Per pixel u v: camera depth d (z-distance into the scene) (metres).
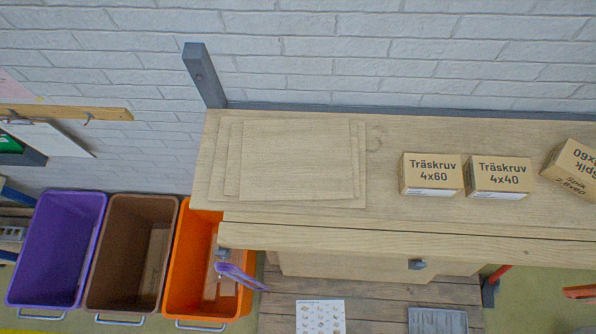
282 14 0.825
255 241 1.212
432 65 0.952
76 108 1.257
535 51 0.882
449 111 1.115
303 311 2.320
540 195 0.976
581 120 1.086
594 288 1.292
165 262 1.944
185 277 2.099
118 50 0.978
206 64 0.946
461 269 2.242
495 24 0.813
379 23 0.831
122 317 2.437
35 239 2.076
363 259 2.003
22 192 2.316
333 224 1.223
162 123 1.343
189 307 2.169
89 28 0.907
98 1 0.825
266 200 0.992
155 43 0.942
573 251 1.160
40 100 1.244
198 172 1.041
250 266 2.184
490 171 0.933
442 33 0.847
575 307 2.349
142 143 1.516
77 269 2.420
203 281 2.388
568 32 0.821
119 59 1.013
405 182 0.931
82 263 2.466
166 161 1.682
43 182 2.096
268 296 2.363
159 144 1.514
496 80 0.992
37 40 0.962
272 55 0.956
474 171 0.935
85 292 1.903
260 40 0.907
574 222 0.946
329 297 2.345
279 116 1.098
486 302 2.363
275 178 0.999
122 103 1.230
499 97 1.063
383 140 1.055
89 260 1.965
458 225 1.205
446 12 0.791
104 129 1.419
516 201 0.973
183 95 1.160
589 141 1.028
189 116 1.282
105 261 2.038
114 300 2.132
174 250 1.966
